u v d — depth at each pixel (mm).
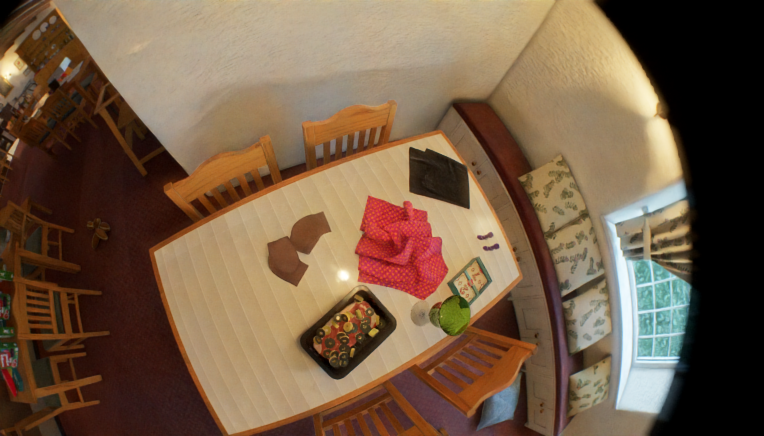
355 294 594
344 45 697
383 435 577
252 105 906
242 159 647
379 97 1081
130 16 278
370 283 638
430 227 648
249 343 614
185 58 541
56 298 935
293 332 619
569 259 809
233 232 676
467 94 1128
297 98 953
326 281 645
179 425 1195
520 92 862
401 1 472
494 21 475
